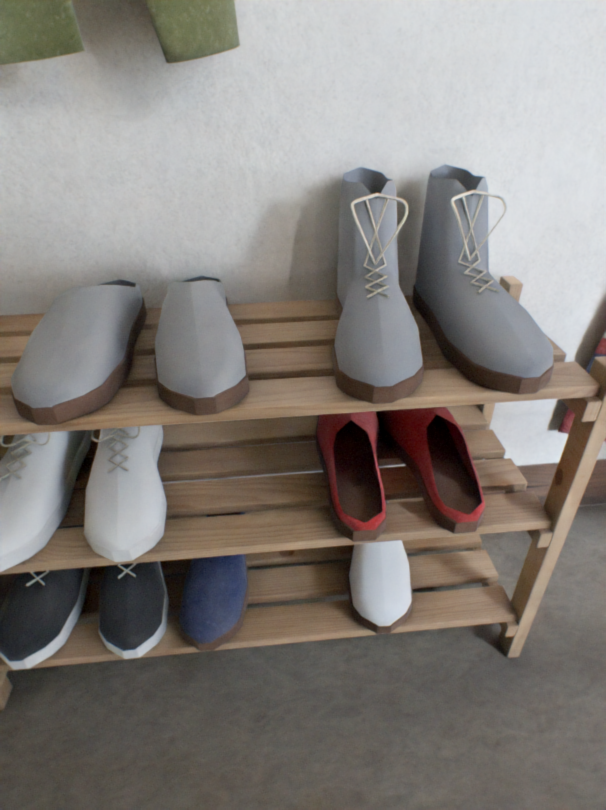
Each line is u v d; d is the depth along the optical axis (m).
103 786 0.670
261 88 0.605
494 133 0.657
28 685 0.779
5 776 0.681
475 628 0.848
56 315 0.522
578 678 0.779
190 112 0.612
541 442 0.963
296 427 0.812
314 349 0.605
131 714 0.743
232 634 0.725
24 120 0.600
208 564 0.751
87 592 0.798
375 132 0.643
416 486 0.698
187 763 0.691
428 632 0.844
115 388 0.526
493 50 0.606
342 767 0.685
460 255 0.591
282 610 0.768
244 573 0.772
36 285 0.709
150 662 0.807
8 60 0.476
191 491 0.695
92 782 0.674
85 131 0.612
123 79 0.587
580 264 0.769
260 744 0.709
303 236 0.706
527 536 1.009
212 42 0.483
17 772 0.684
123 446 0.654
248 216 0.685
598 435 0.560
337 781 0.672
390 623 0.720
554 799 0.653
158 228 0.682
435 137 0.653
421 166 0.670
